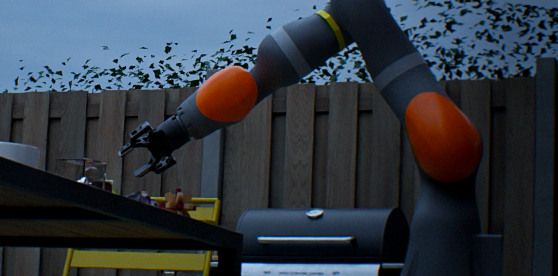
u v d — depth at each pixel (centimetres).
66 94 831.4
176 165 798.4
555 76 729.7
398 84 388.2
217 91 397.1
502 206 731.3
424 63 391.4
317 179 770.8
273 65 397.0
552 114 725.2
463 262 373.8
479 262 375.8
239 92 396.0
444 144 376.2
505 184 729.4
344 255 668.5
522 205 724.1
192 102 399.6
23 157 313.3
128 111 816.8
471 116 742.7
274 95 788.7
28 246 433.0
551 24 795.0
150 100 811.4
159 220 360.8
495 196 733.6
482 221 730.3
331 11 399.2
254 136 784.9
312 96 776.9
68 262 465.6
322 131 774.8
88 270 809.7
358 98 768.8
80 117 825.4
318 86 780.4
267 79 402.9
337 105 770.8
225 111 397.0
